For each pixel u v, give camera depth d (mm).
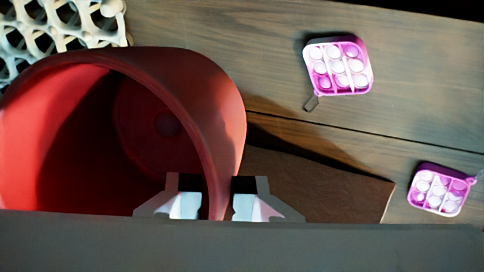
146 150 331
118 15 652
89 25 683
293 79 666
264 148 752
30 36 737
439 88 601
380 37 590
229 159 251
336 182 711
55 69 238
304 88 668
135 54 238
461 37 555
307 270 187
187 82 243
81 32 691
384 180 711
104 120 325
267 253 193
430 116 627
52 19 696
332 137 699
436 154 656
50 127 283
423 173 668
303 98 678
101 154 321
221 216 236
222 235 199
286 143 733
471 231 211
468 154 639
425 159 667
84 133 310
